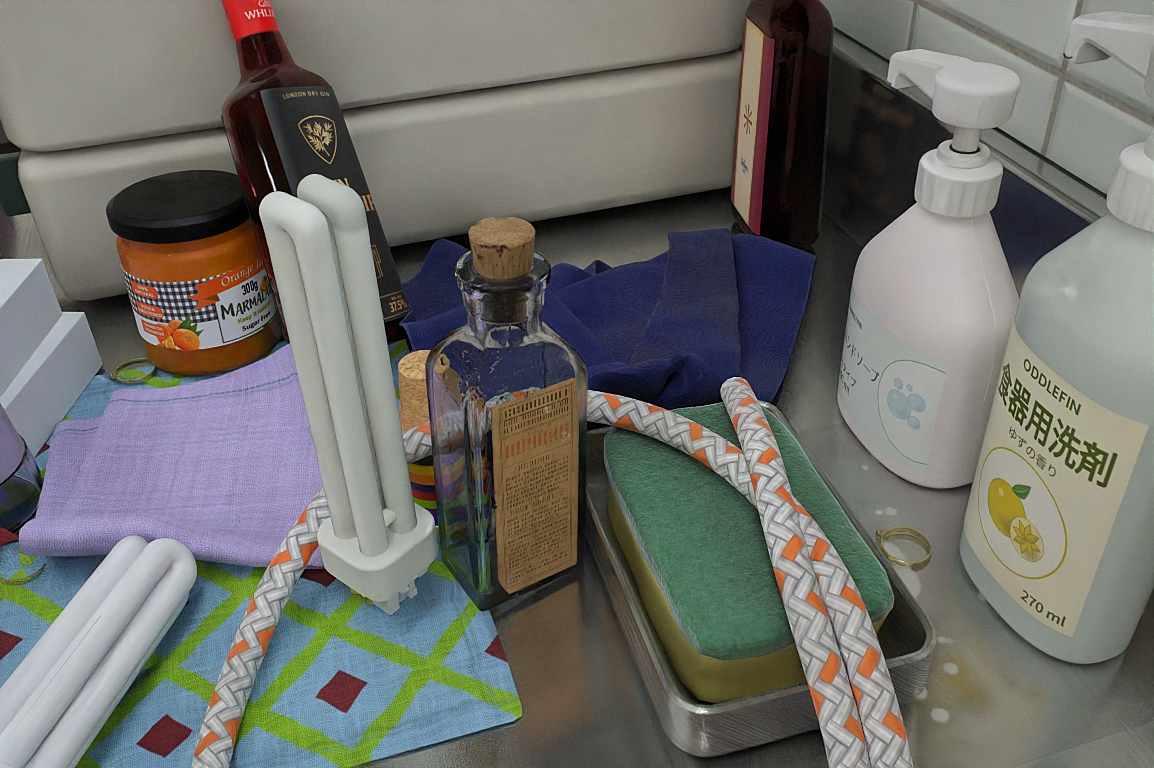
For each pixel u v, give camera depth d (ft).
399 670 1.193
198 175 1.651
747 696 1.033
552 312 1.650
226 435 1.517
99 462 1.468
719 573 1.108
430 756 1.108
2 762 0.971
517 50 1.776
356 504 1.132
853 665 1.006
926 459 1.377
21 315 1.517
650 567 1.144
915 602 1.120
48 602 1.291
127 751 1.119
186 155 1.709
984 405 1.323
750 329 1.717
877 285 1.358
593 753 1.105
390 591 1.188
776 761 1.091
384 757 1.105
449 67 1.757
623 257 1.925
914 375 1.328
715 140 1.988
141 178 1.705
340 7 1.651
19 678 1.063
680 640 1.096
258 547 1.290
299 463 1.462
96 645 1.104
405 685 1.176
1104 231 0.982
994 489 1.185
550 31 1.775
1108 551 1.069
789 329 1.715
